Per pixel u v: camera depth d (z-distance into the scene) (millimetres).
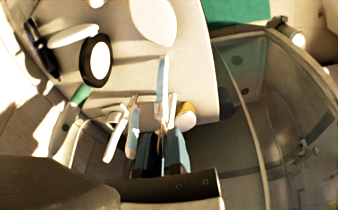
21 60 140
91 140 334
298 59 456
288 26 593
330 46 549
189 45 162
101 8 123
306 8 448
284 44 569
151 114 289
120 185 84
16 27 101
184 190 68
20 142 131
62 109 250
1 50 85
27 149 144
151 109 275
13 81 129
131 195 74
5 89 108
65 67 195
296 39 530
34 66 177
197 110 267
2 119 97
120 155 443
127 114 219
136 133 164
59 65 191
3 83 103
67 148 250
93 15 129
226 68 626
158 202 66
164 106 132
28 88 169
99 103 273
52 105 231
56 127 148
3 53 93
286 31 603
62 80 221
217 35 884
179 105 259
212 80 205
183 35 152
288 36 591
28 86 169
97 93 248
